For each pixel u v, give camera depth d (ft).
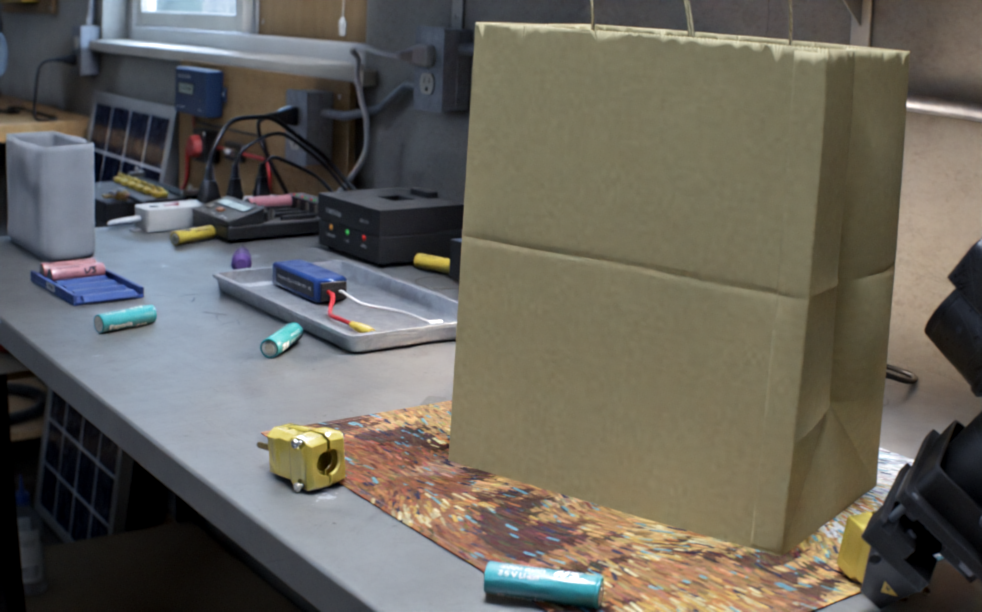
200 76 7.817
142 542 8.603
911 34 4.083
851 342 2.782
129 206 7.194
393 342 4.082
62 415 9.744
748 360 2.643
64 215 5.092
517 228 2.928
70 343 3.978
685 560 2.626
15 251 5.291
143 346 3.988
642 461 2.820
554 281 2.889
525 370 2.971
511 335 2.981
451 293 4.870
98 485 9.081
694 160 2.645
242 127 7.665
